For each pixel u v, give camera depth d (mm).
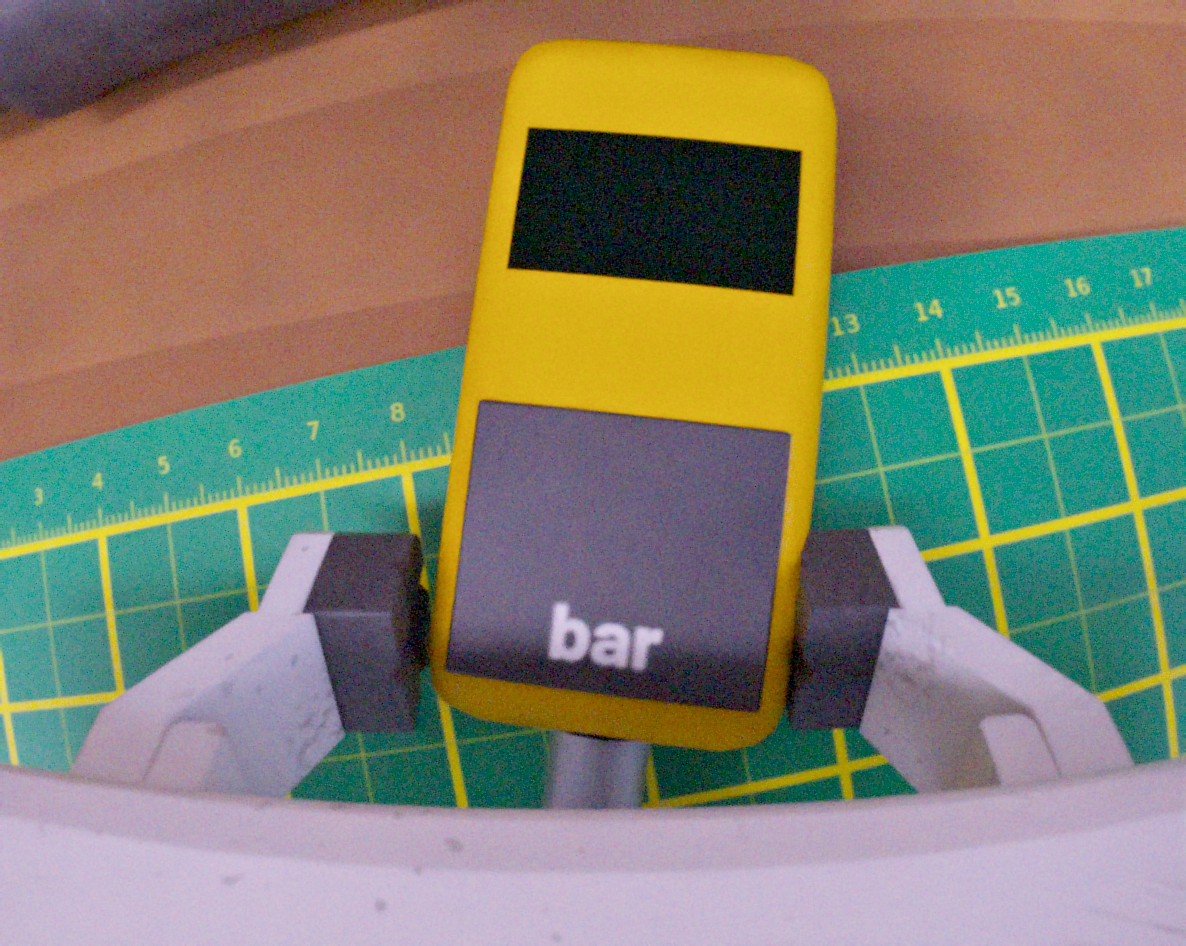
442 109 136
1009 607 114
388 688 95
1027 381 118
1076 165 125
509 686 97
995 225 125
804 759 113
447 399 125
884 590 91
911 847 53
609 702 95
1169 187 123
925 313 121
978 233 125
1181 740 108
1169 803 53
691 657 94
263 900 51
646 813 58
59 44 113
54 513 129
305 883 52
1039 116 127
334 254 133
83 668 125
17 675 126
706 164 99
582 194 100
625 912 50
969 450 117
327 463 125
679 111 100
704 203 98
